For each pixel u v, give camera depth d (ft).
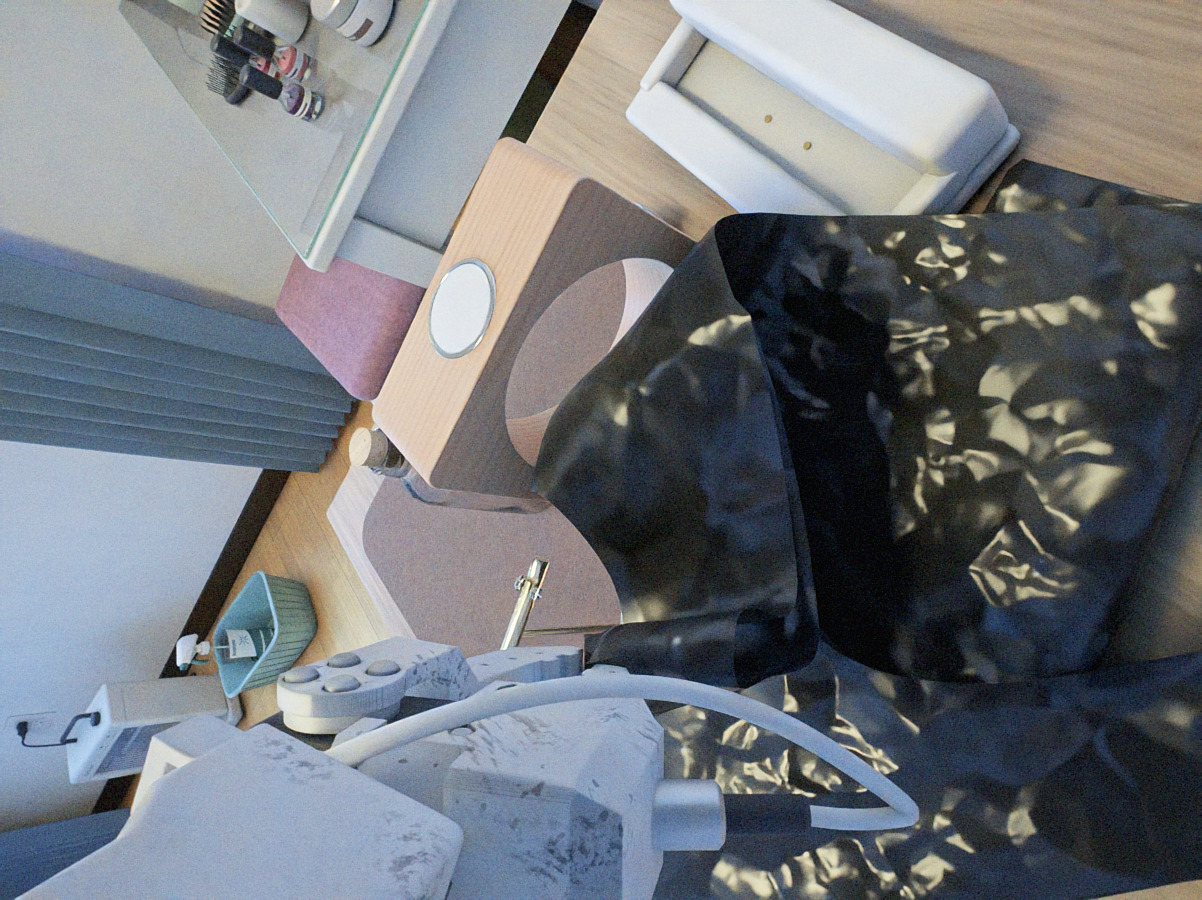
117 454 6.189
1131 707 0.662
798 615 0.745
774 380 0.933
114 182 5.053
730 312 0.725
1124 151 0.774
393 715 0.448
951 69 0.765
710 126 1.024
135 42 4.678
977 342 0.767
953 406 0.786
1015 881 0.686
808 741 0.401
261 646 6.713
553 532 1.194
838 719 0.774
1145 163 0.761
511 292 0.731
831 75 0.848
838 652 0.766
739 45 0.952
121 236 5.267
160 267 5.529
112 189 5.070
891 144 0.812
